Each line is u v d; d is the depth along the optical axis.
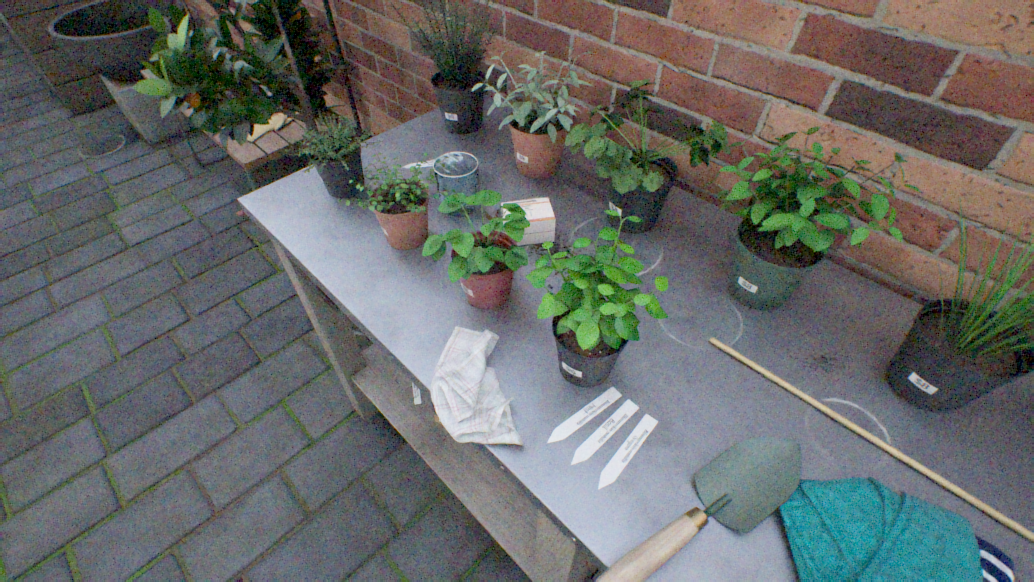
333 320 1.247
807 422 0.652
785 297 0.756
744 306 0.786
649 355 0.728
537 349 0.740
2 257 2.151
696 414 0.663
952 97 0.647
